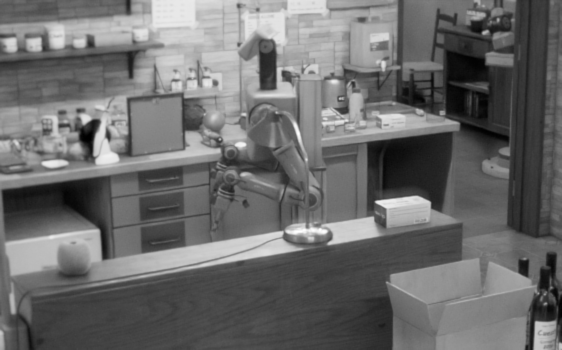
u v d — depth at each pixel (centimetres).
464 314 275.2
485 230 723.2
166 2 553.3
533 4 678.8
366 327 315.9
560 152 696.8
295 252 298.6
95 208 511.3
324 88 590.3
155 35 555.6
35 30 524.5
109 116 553.5
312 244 303.4
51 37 516.4
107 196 495.9
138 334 281.3
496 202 783.0
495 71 930.0
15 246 481.6
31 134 524.1
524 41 688.7
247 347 298.2
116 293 275.7
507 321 285.1
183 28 561.7
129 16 546.1
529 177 705.5
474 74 1007.1
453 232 323.1
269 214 537.6
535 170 699.8
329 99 589.4
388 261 314.2
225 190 464.0
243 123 554.2
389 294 286.1
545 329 335.6
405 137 616.5
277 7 584.9
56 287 270.3
